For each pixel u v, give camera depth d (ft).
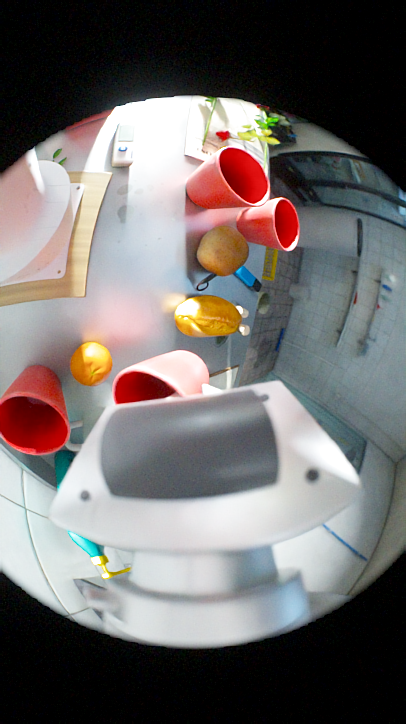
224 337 1.241
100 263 0.541
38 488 0.569
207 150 0.327
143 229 0.549
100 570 0.460
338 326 5.507
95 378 0.643
